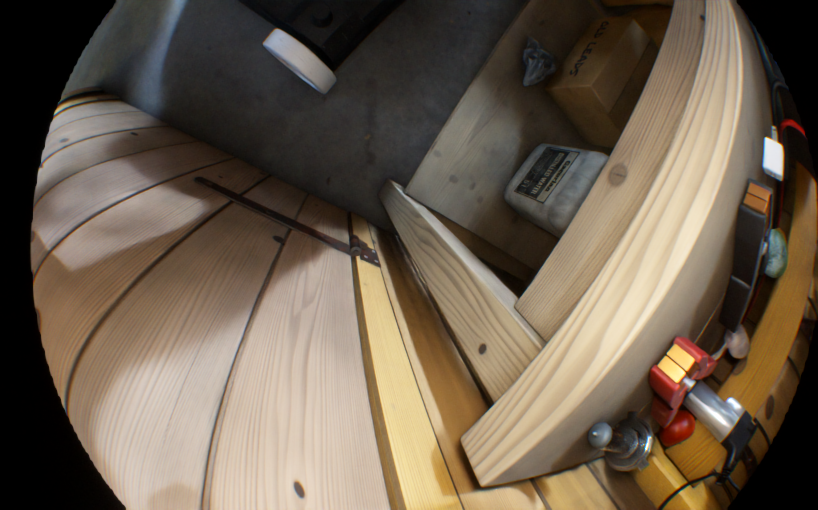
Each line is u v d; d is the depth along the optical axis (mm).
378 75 689
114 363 106
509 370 198
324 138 719
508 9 689
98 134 261
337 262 474
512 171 674
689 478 234
